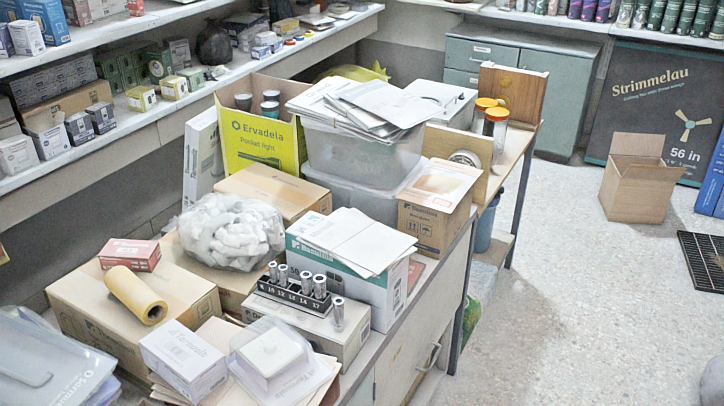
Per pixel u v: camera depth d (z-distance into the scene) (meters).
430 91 2.244
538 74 2.171
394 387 1.481
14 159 1.801
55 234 2.426
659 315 2.478
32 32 1.722
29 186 1.866
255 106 1.786
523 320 2.448
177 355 1.006
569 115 3.409
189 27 2.773
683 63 3.170
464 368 2.226
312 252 1.274
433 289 1.559
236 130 1.640
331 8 3.348
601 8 3.122
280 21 3.092
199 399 0.990
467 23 3.730
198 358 0.999
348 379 1.175
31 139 1.827
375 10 3.577
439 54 3.978
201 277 1.291
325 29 3.180
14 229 2.256
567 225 3.042
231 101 1.680
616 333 2.387
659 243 2.914
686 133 3.276
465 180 1.504
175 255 1.353
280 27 3.035
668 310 2.505
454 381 2.173
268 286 1.240
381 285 1.208
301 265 1.316
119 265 1.217
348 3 3.657
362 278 1.229
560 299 2.559
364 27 3.549
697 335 2.381
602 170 3.541
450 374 2.194
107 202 2.623
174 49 2.563
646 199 2.979
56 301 1.174
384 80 3.660
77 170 2.009
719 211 3.084
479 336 2.368
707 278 2.664
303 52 3.039
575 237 2.952
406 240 1.244
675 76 3.209
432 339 1.706
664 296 2.580
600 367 2.235
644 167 2.823
